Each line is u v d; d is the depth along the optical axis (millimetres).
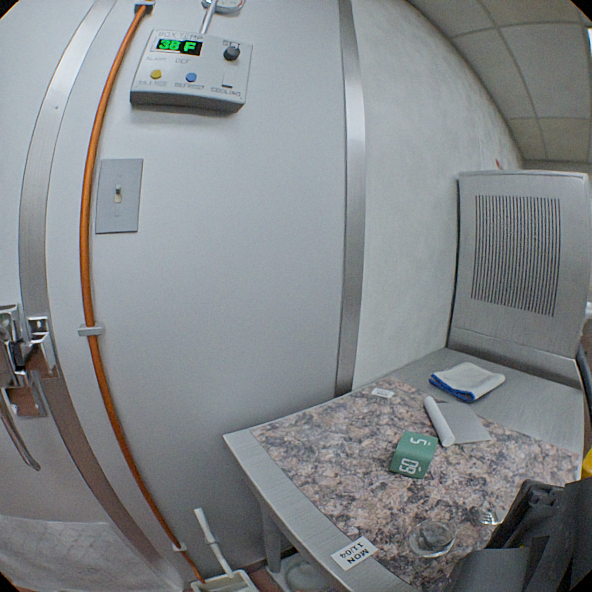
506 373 621
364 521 249
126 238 329
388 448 399
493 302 757
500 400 490
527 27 351
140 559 368
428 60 685
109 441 342
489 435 372
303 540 224
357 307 607
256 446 412
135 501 371
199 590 410
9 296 223
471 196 781
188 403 424
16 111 151
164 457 406
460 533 188
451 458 343
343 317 587
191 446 437
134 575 349
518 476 246
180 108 325
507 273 702
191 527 456
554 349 546
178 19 254
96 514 312
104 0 139
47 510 233
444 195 793
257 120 402
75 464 297
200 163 368
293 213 478
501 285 726
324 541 222
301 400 570
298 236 493
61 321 285
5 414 164
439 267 825
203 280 409
